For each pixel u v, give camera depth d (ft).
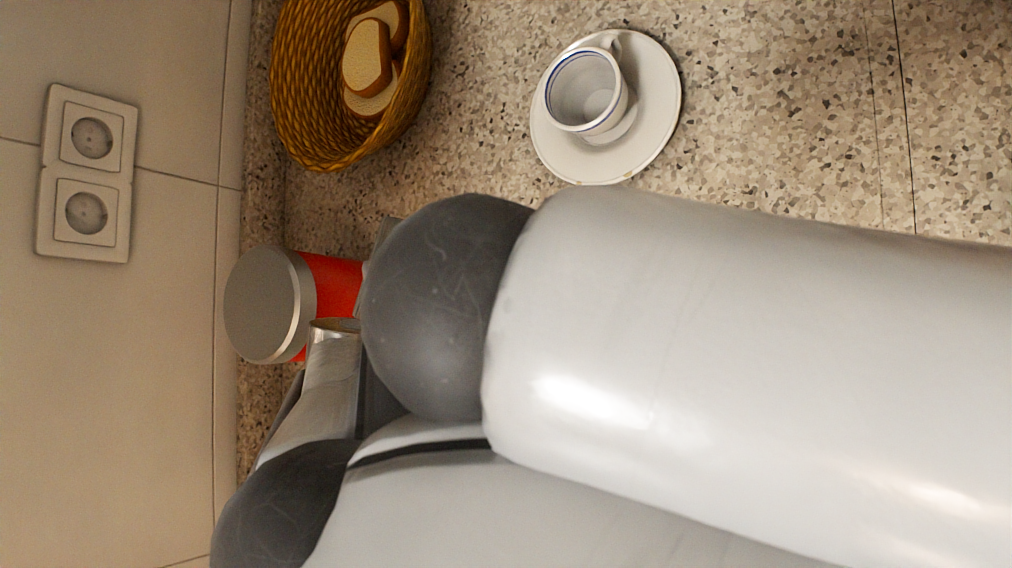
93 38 1.722
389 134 1.878
